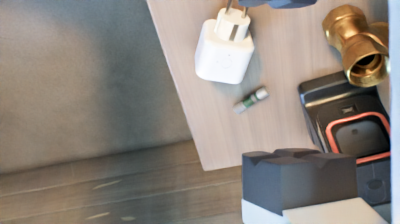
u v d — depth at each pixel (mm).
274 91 562
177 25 486
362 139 512
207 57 452
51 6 1417
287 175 73
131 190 1752
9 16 1436
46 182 1896
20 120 1771
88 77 1630
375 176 458
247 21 446
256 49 514
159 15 476
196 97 563
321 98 547
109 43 1528
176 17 479
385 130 468
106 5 1423
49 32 1485
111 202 1732
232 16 446
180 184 1718
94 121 1794
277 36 502
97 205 1742
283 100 574
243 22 442
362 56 408
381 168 449
